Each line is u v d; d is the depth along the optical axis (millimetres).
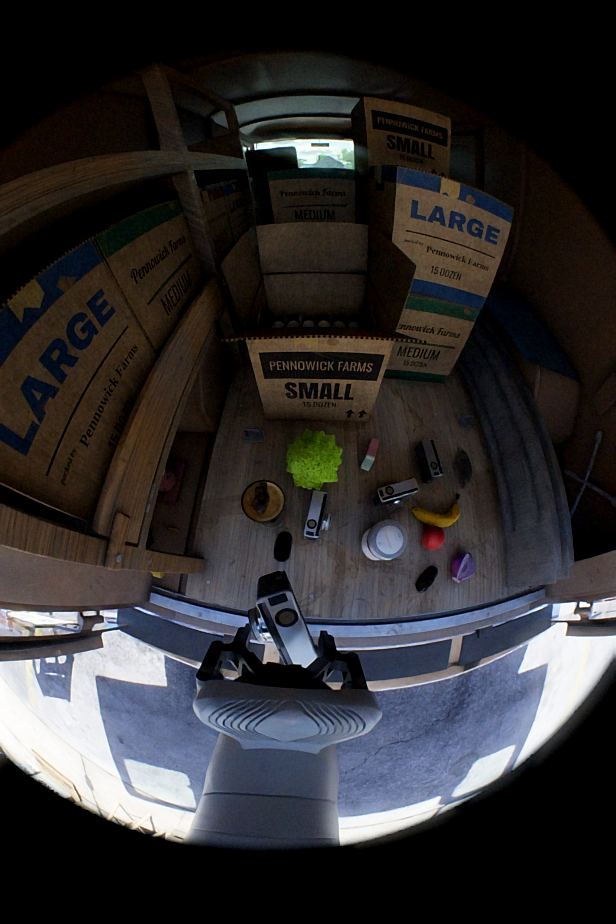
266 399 667
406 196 266
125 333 320
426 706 537
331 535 575
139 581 526
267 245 534
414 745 404
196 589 549
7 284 235
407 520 558
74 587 319
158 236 326
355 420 706
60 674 723
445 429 658
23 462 173
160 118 130
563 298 327
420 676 396
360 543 554
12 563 201
